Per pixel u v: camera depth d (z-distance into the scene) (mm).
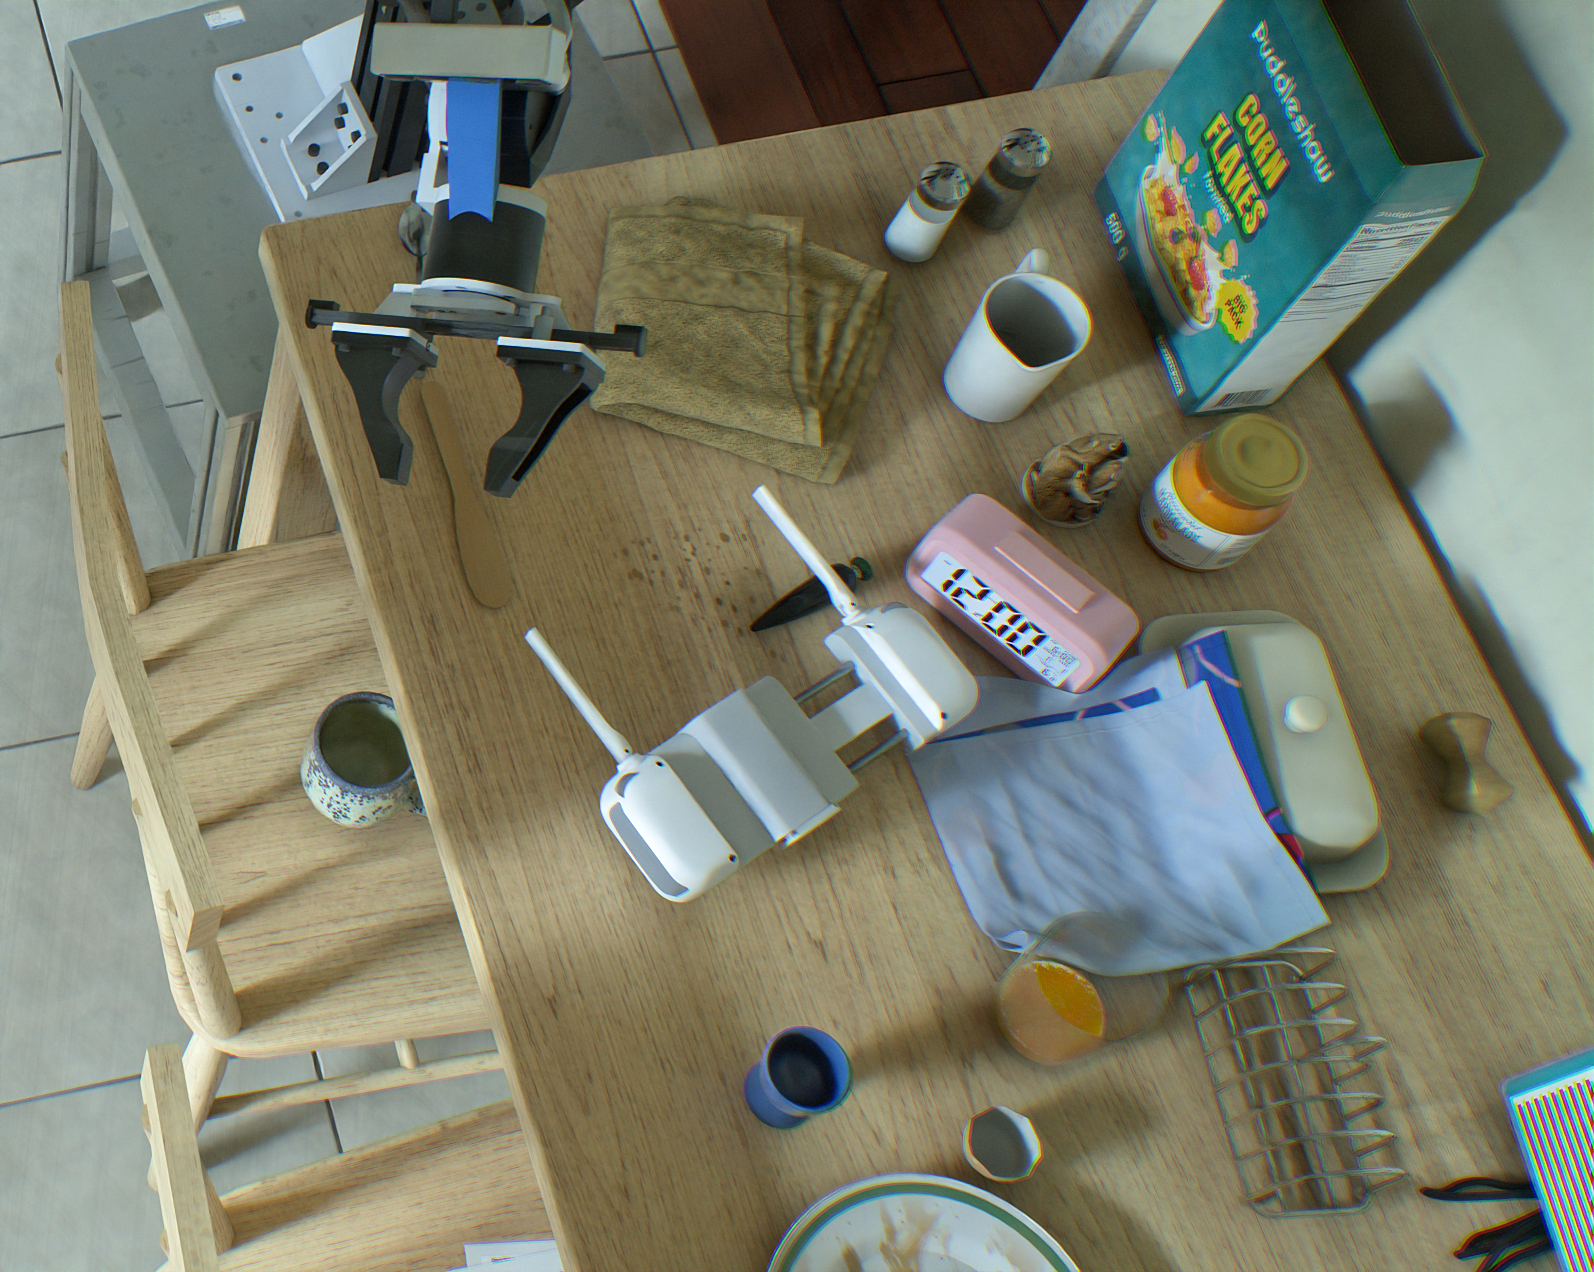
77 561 1539
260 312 2026
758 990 1478
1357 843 1481
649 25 2757
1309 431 1661
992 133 1776
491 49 1162
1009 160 1671
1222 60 1565
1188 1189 1424
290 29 2164
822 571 1552
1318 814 1469
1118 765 1543
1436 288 1583
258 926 1798
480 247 1205
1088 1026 1449
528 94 1210
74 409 1517
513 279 1206
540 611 1596
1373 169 1431
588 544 1619
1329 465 1649
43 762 2339
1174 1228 1413
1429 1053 1462
